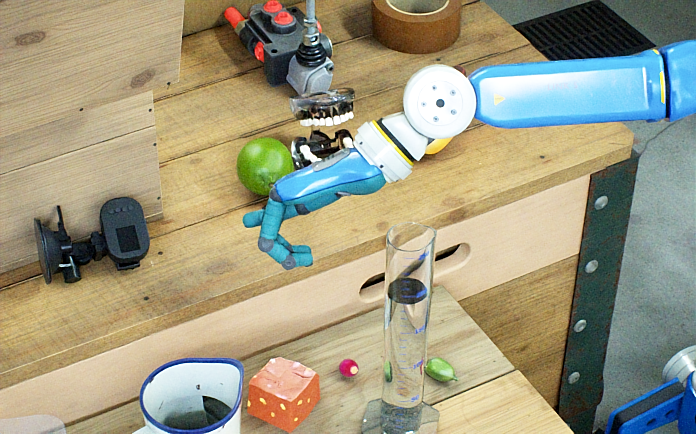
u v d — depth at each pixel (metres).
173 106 1.820
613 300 1.930
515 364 1.910
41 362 1.497
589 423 2.078
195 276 1.588
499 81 1.416
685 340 2.727
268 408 1.505
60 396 1.538
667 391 2.284
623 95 1.413
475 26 1.955
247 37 1.882
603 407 2.602
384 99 1.831
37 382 1.510
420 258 1.340
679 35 3.493
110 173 1.586
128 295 1.566
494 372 1.567
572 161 1.739
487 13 1.979
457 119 1.417
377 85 1.853
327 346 1.596
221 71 1.876
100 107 1.529
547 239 1.789
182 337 1.577
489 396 1.541
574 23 3.526
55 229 1.592
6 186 1.527
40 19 1.296
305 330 1.668
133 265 1.583
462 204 1.679
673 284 2.842
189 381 1.423
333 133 1.778
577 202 1.777
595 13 3.571
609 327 1.963
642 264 2.886
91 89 1.404
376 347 1.595
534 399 1.537
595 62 1.414
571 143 1.765
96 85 1.403
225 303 1.579
